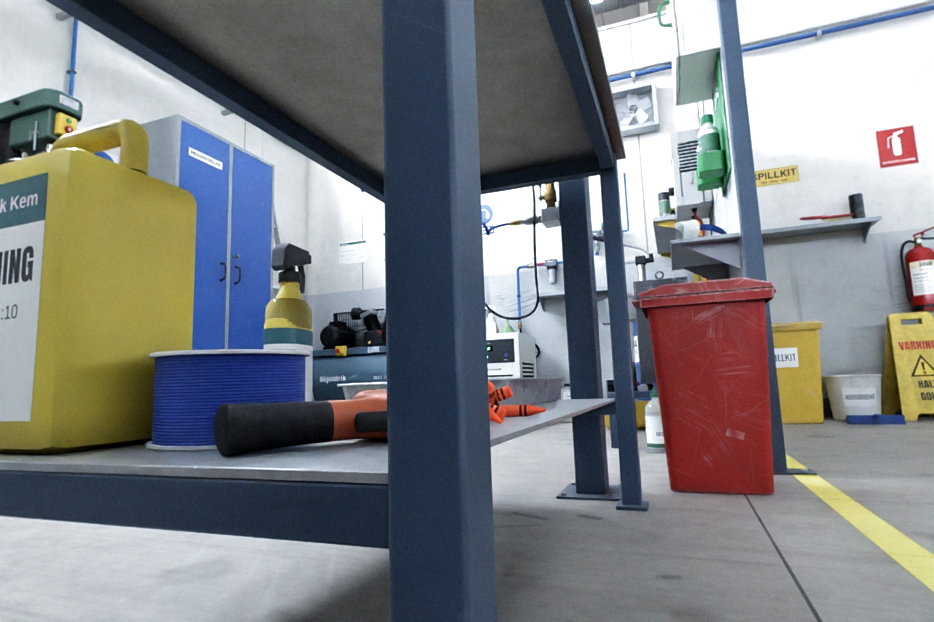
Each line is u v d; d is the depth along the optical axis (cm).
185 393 39.4
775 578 73.9
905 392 301.6
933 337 306.5
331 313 485.5
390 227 26.8
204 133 341.0
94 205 42.4
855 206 338.5
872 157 348.8
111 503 32.2
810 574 74.9
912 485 130.8
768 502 118.3
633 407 118.4
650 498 126.3
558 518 110.6
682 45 183.4
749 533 95.5
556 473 165.6
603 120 108.9
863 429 262.7
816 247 354.5
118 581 81.7
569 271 138.5
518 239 429.5
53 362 39.3
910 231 337.0
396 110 27.5
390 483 25.3
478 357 26.9
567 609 66.1
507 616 64.7
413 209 26.5
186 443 39.0
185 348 49.3
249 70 89.8
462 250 26.0
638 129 396.7
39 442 38.8
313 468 27.9
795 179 363.2
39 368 39.2
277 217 468.6
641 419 296.0
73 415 39.7
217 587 77.7
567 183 141.3
